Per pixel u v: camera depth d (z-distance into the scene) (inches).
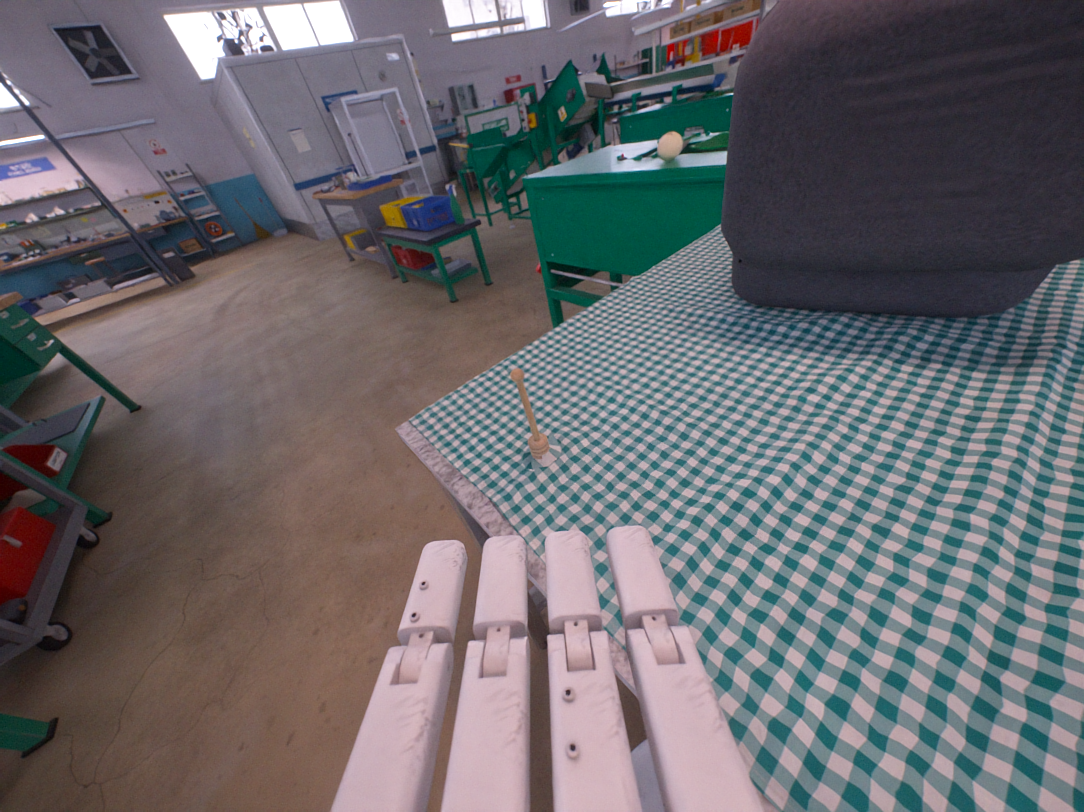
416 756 2.77
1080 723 6.80
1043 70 9.05
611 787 2.50
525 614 3.84
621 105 120.18
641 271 46.15
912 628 8.44
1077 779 6.38
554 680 3.15
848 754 7.22
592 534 11.87
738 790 2.44
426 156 285.38
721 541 10.76
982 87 9.64
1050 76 9.05
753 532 10.84
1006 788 6.56
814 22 10.48
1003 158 10.18
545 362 20.35
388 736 2.87
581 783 2.53
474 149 164.75
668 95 102.90
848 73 10.66
